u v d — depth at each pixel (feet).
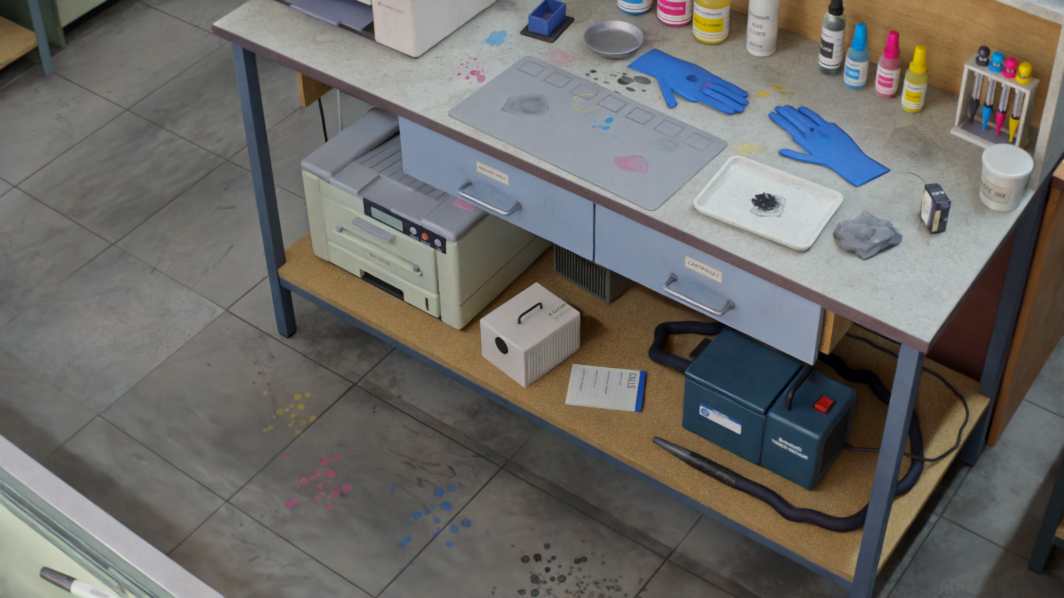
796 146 8.312
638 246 8.188
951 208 7.906
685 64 8.869
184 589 5.638
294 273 10.594
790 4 9.065
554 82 8.768
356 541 9.675
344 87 8.855
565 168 8.164
